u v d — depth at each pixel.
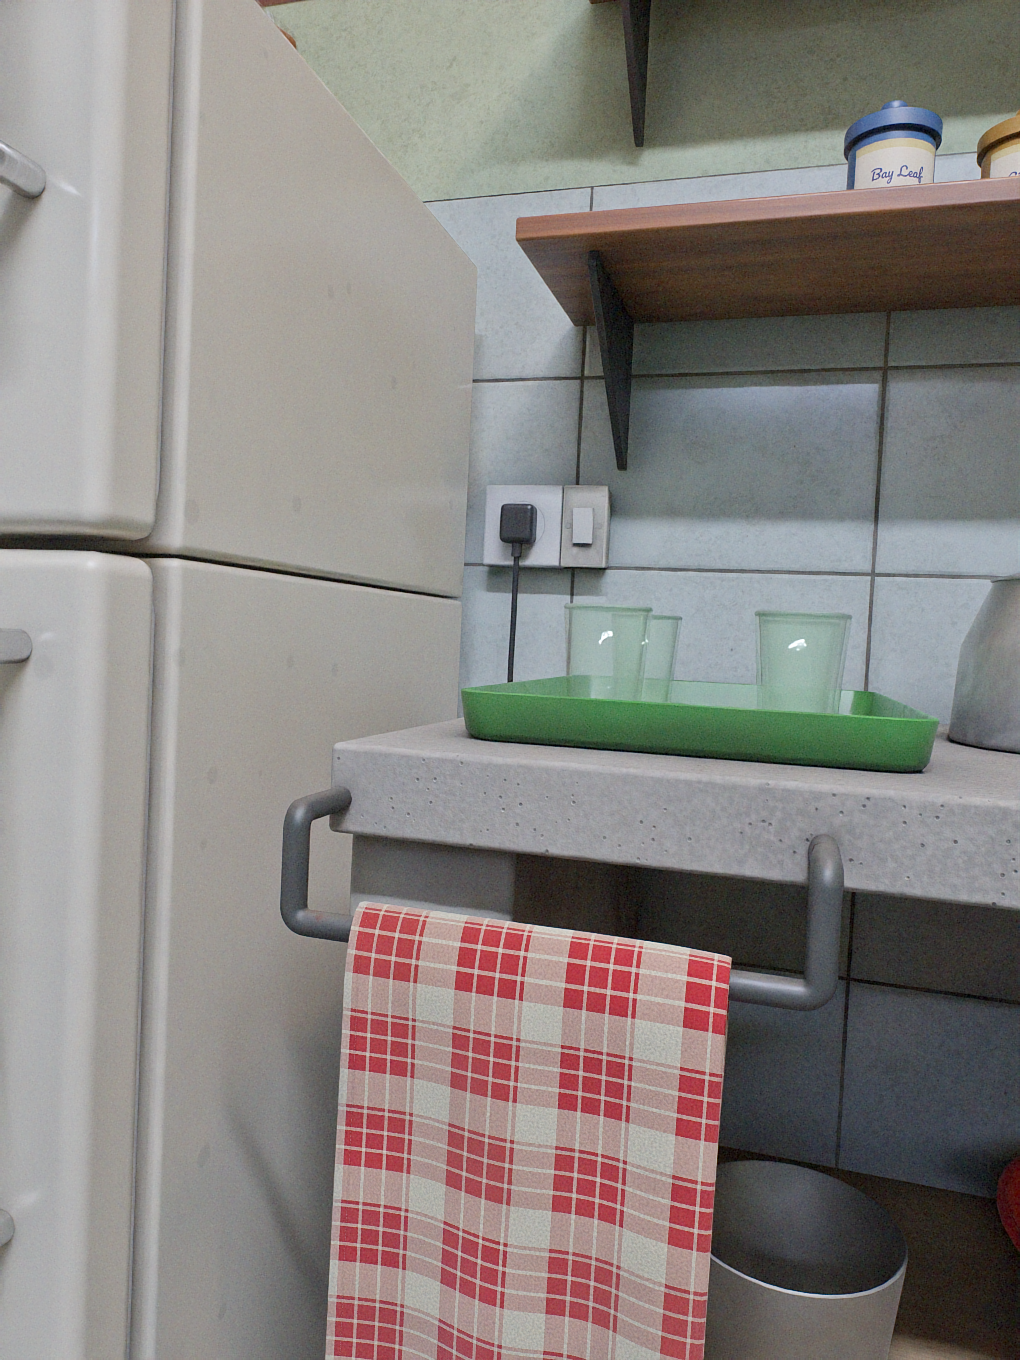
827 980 0.398
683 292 0.882
